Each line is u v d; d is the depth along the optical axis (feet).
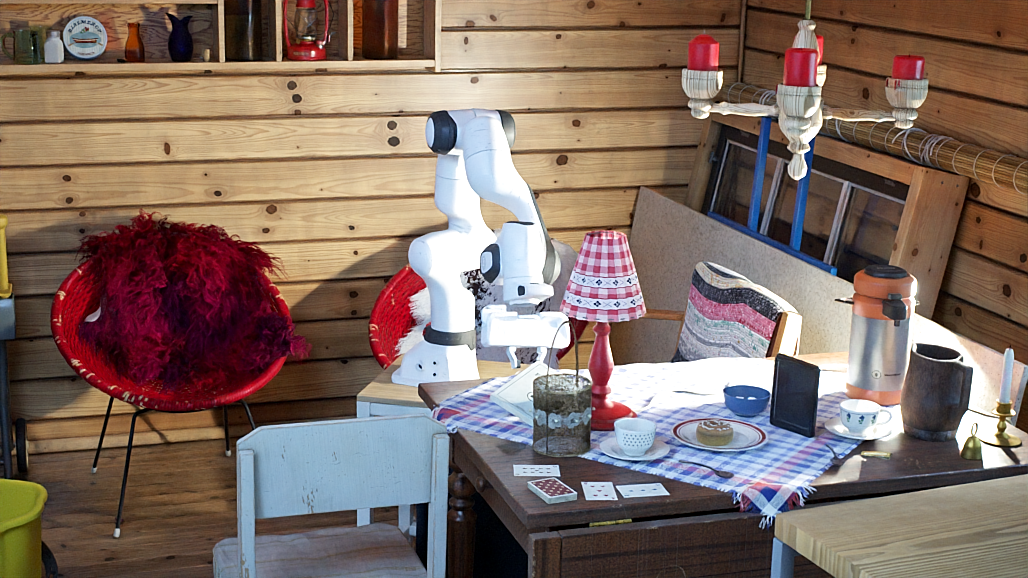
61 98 16.147
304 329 17.516
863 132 15.216
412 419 9.899
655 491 9.551
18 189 16.240
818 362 12.296
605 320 10.371
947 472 9.980
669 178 18.388
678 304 16.878
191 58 16.346
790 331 12.939
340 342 17.677
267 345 15.420
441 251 12.484
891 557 6.658
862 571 6.530
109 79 16.243
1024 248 13.334
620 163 18.159
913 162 14.536
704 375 11.894
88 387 16.954
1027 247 13.293
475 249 12.706
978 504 7.267
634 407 11.115
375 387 12.817
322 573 10.624
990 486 7.496
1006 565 6.601
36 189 16.293
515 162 17.776
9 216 16.280
